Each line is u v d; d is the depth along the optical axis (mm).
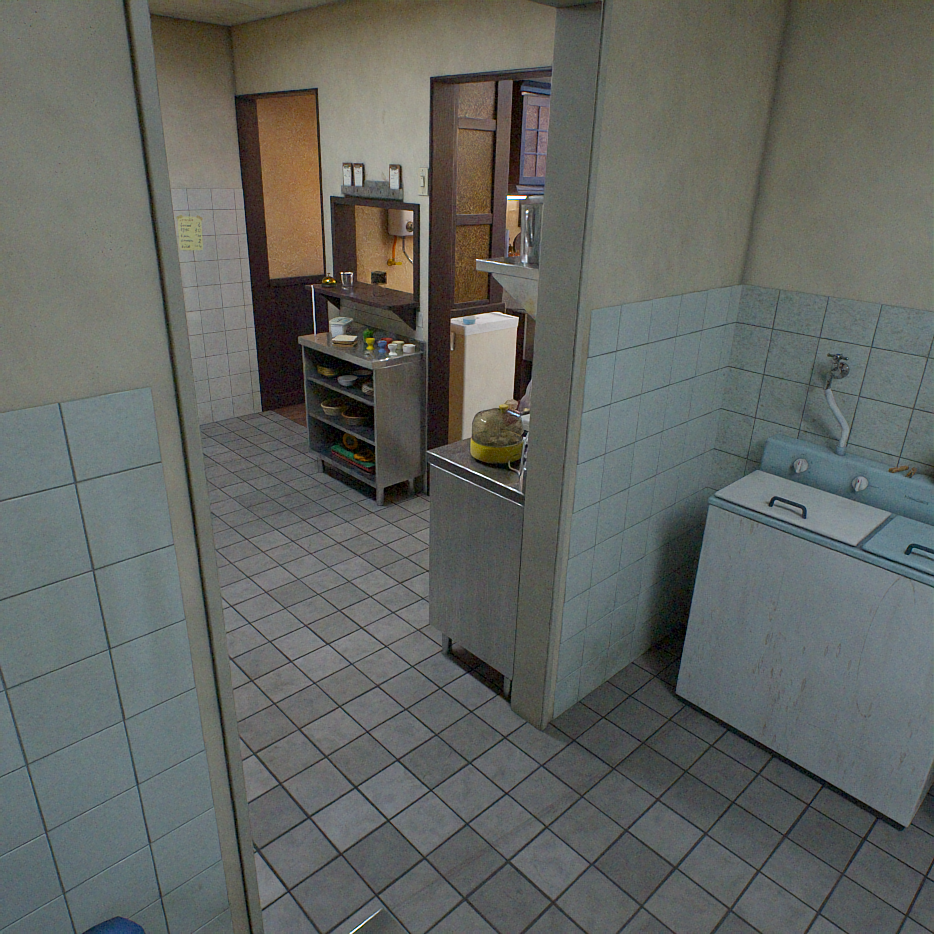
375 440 3586
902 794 1948
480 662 2617
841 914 1761
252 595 2970
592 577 2246
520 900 1771
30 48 879
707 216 2084
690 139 1909
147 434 1125
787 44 2078
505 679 2422
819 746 2096
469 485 2256
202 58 4144
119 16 933
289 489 3933
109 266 1017
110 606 1168
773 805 2063
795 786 2129
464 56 2968
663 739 2290
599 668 2474
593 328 1856
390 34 3250
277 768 2131
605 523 2201
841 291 2140
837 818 2027
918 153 1913
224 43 4202
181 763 1362
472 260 3655
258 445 4520
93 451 1075
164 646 1260
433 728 2303
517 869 1851
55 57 899
